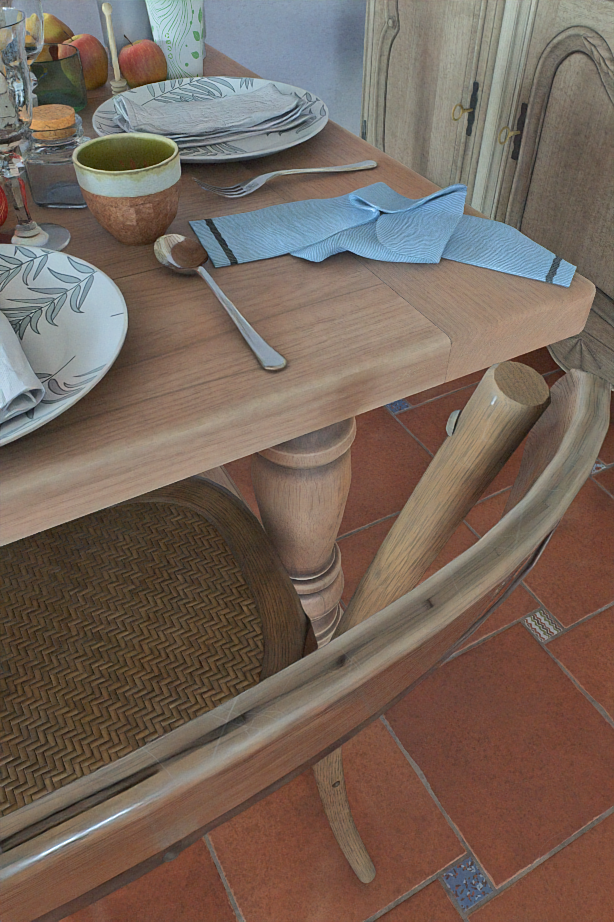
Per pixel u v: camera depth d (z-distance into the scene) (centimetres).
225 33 183.0
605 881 94.8
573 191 136.7
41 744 61.4
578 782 104.2
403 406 166.1
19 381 43.7
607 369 145.2
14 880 16.4
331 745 37.2
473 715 111.6
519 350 57.5
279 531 80.4
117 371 49.2
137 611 71.1
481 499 145.1
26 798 58.3
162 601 72.1
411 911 92.1
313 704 19.3
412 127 173.4
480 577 22.5
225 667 67.0
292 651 68.2
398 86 172.7
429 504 39.2
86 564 75.4
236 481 148.1
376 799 102.3
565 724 110.7
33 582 73.6
